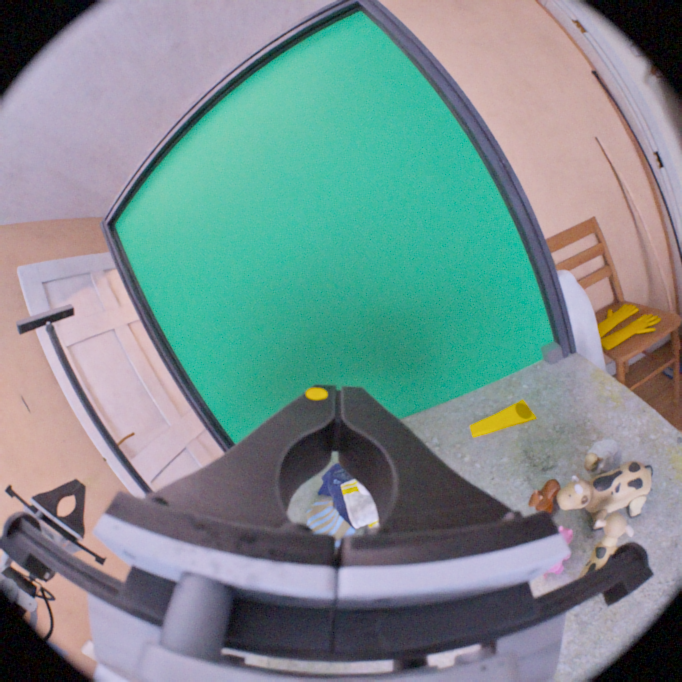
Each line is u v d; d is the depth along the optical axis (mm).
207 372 787
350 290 605
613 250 864
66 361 449
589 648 77
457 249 522
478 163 448
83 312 997
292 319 661
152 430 1150
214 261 657
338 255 585
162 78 700
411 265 556
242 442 67
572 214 884
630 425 255
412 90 419
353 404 89
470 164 453
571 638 98
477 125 395
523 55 645
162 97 808
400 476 60
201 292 697
